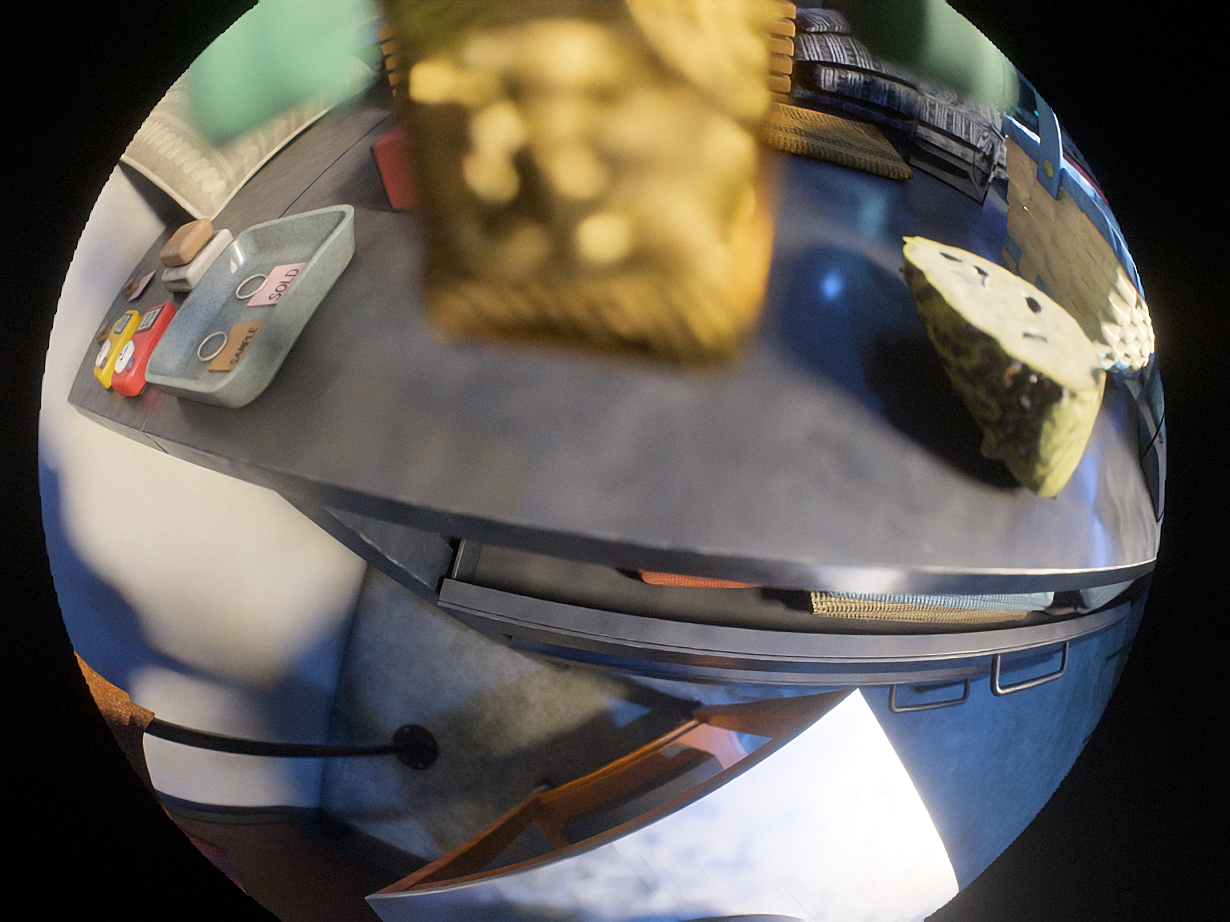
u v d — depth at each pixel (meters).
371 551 0.273
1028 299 0.123
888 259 0.200
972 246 0.213
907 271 0.150
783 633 0.313
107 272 0.285
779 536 0.138
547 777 0.908
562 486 0.150
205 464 0.194
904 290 0.189
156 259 0.321
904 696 0.913
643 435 0.157
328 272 0.197
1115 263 0.077
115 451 0.381
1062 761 0.555
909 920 0.122
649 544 0.141
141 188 0.287
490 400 0.168
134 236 0.322
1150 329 0.074
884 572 0.132
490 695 1.011
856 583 0.148
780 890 0.195
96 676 0.103
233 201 0.330
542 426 0.161
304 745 0.536
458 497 0.150
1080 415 0.089
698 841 0.227
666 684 1.008
